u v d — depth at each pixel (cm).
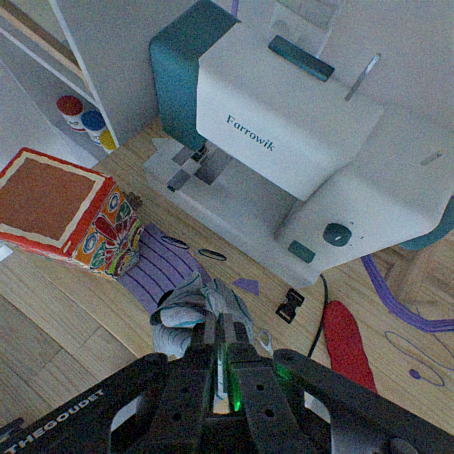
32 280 113.4
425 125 28.1
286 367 9.3
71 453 7.1
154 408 9.3
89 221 27.4
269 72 28.4
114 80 51.0
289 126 26.3
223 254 51.3
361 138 26.6
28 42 56.5
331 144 25.8
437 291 53.5
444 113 47.2
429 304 42.0
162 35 28.2
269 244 44.2
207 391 8.1
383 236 27.5
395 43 44.4
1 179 27.6
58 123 91.4
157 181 48.8
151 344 43.8
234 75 27.6
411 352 49.1
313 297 50.4
